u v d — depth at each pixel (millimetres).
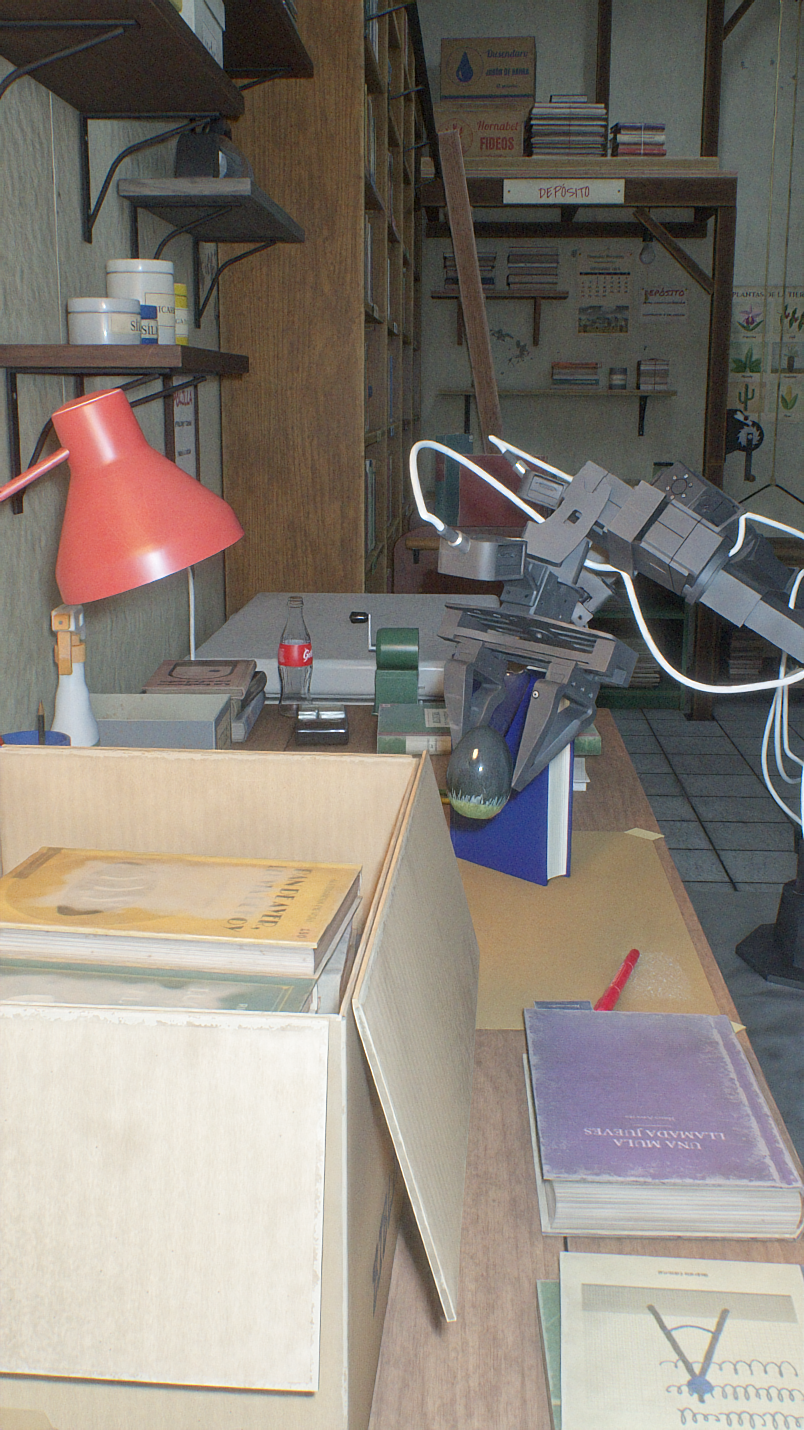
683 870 3938
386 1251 719
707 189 5308
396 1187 773
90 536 972
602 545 1021
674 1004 1101
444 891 809
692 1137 834
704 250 6043
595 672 948
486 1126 918
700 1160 809
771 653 6412
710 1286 703
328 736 1905
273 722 2045
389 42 4312
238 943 751
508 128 5346
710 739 5439
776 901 1823
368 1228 628
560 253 6074
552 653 965
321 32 2900
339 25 2896
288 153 2956
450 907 819
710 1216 795
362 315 3021
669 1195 793
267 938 745
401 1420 653
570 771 1366
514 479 3306
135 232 2262
